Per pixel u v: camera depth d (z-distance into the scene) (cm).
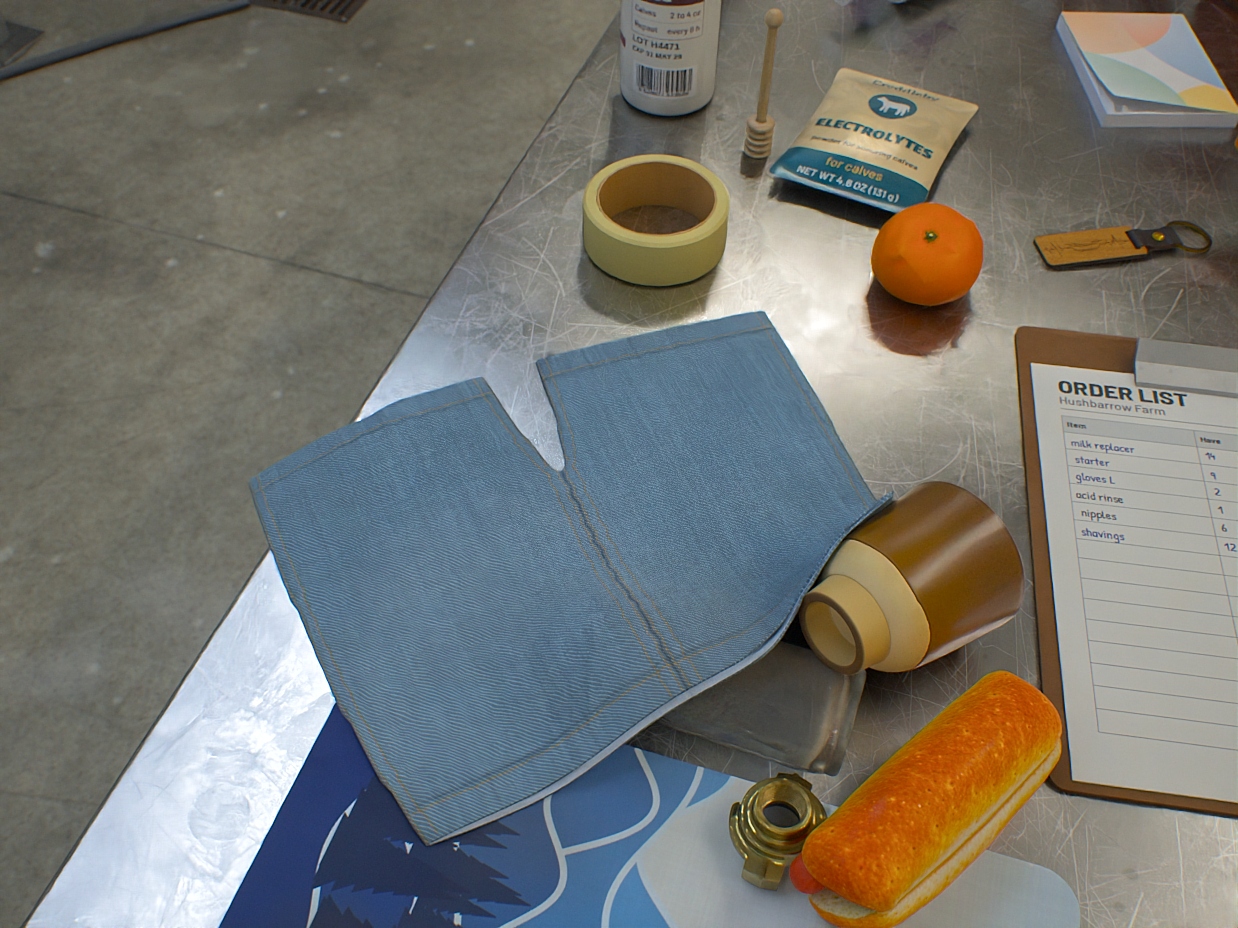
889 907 48.1
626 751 57.3
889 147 85.1
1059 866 54.3
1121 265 80.6
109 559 173.5
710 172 80.6
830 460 69.0
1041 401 71.9
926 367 74.2
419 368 73.7
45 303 207.5
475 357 74.3
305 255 216.2
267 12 268.4
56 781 151.8
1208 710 58.9
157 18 266.3
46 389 194.6
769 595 60.5
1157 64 93.6
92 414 191.3
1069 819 55.7
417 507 66.5
